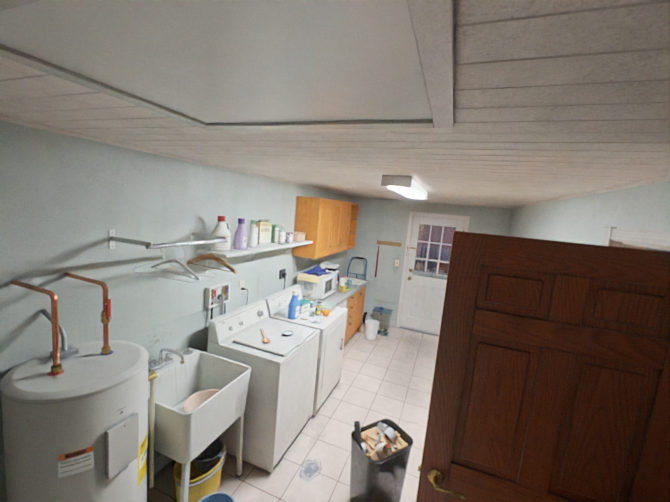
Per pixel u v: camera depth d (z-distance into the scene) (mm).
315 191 4145
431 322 5308
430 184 2463
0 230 1306
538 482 1152
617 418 1056
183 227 2192
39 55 621
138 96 832
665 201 1293
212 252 2267
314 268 3896
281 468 2367
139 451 1463
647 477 1042
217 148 1611
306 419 2778
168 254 2104
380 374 3869
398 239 5386
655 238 1301
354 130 1002
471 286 1160
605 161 1130
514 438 1169
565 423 1114
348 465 2449
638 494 1055
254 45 505
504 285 1127
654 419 1021
